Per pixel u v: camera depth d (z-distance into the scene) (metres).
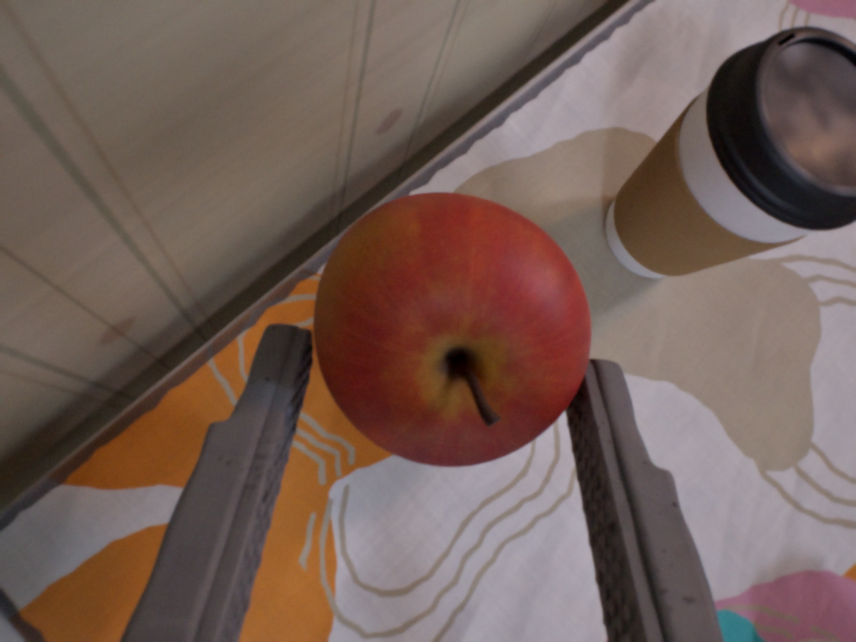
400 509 0.241
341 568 0.232
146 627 0.092
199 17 0.119
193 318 0.264
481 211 0.132
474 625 0.236
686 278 0.287
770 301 0.292
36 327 0.168
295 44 0.152
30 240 0.135
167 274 0.206
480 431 0.135
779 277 0.296
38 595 0.212
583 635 0.243
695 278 0.288
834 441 0.283
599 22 0.393
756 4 0.332
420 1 0.183
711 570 0.258
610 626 0.115
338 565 0.232
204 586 0.098
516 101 0.291
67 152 0.122
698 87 0.312
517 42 0.293
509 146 0.285
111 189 0.143
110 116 0.123
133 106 0.125
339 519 0.236
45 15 0.093
